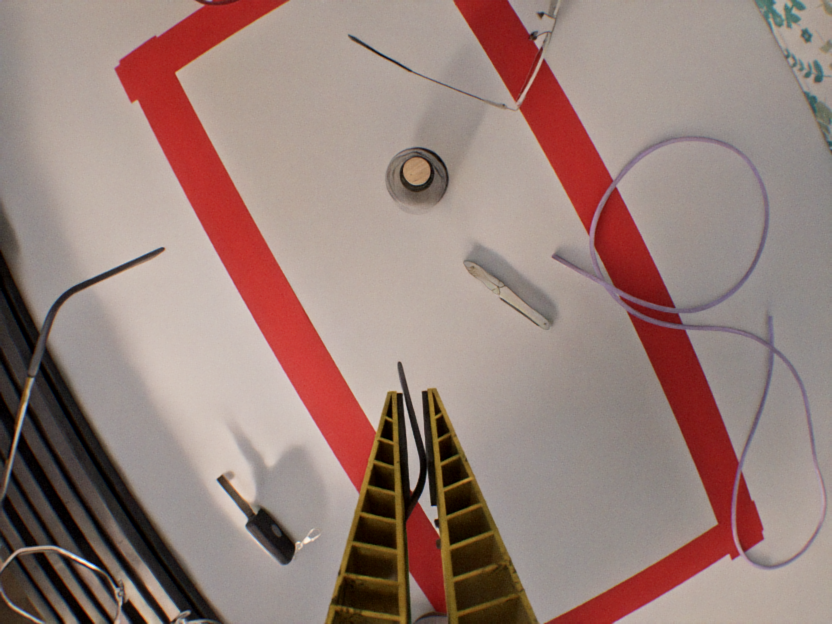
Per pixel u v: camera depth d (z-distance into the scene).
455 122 0.423
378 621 0.131
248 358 0.446
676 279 0.435
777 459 0.452
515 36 0.414
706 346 0.441
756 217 0.427
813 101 0.407
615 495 0.456
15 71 0.419
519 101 0.394
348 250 0.436
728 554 0.463
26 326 0.431
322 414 0.451
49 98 0.422
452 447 0.182
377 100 0.422
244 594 0.472
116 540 0.425
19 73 0.419
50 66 0.419
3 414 0.422
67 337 0.447
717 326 0.436
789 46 0.397
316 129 0.425
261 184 0.430
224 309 0.442
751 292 0.435
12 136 0.426
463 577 0.138
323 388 0.448
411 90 0.421
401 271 0.437
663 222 0.430
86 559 0.430
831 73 0.368
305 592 0.470
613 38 0.413
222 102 0.423
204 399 0.451
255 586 0.471
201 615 0.458
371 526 0.158
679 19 0.409
